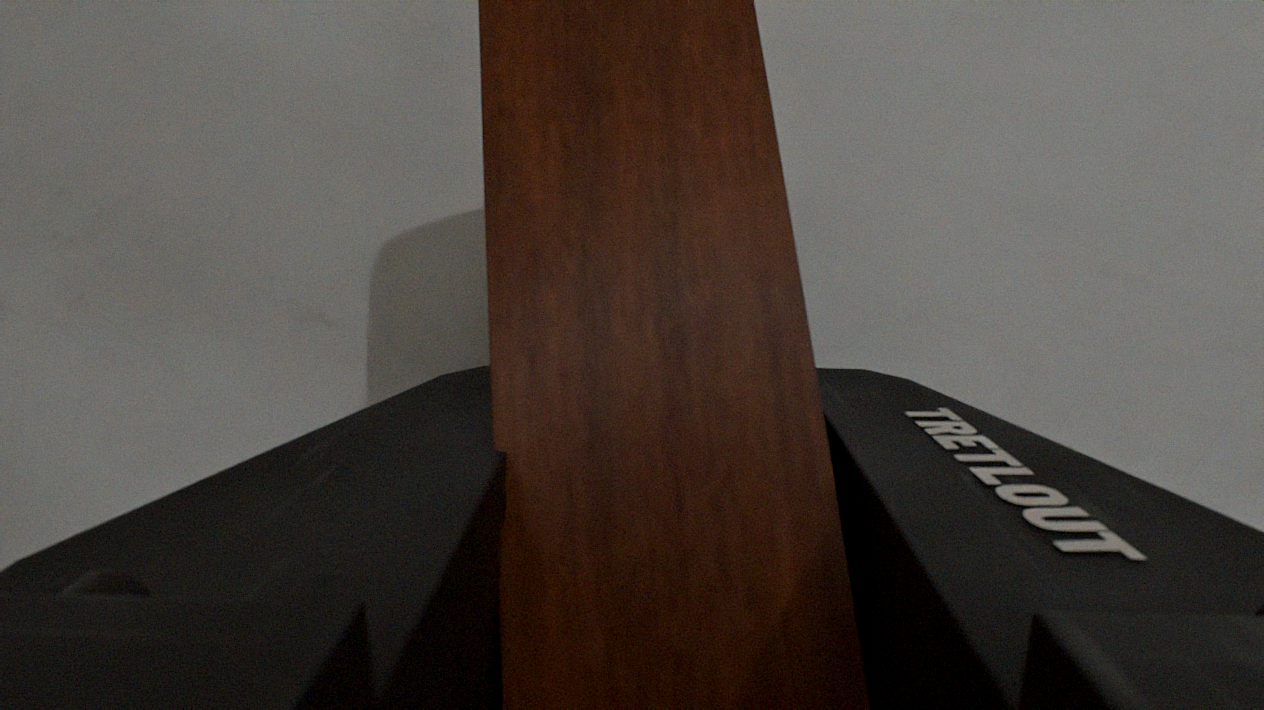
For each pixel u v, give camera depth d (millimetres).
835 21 169
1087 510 65
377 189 172
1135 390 140
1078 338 143
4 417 167
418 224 168
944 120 159
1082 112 156
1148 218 148
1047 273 148
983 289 148
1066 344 143
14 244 181
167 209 178
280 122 180
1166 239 147
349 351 161
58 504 160
